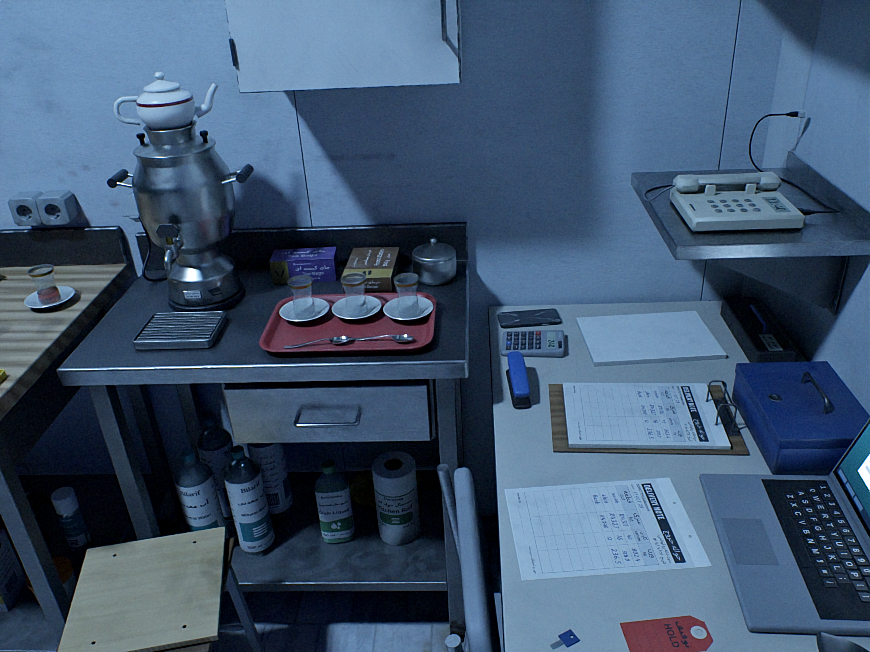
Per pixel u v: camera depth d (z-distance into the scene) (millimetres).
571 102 1725
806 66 1630
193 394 2086
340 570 1895
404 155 1800
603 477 1362
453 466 1665
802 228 1427
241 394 1579
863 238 1374
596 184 1817
